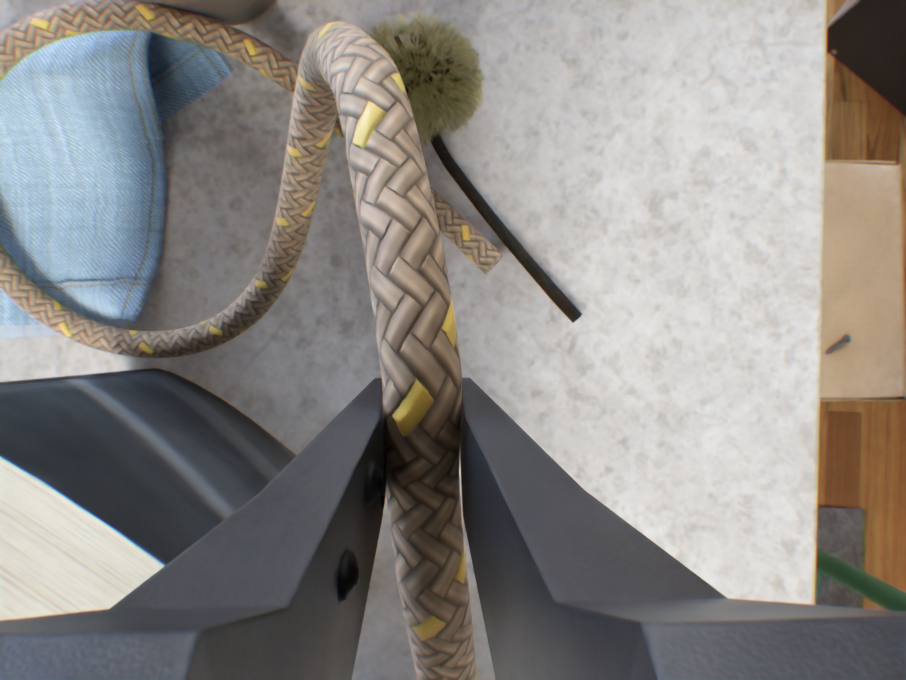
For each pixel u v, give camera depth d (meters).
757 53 0.363
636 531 0.083
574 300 0.358
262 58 0.327
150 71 0.354
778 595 0.355
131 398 0.279
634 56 0.362
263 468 0.301
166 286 0.356
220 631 0.054
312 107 0.191
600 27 0.362
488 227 0.358
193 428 0.288
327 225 0.357
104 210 0.353
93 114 0.334
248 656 0.060
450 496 0.121
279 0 0.360
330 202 0.358
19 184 0.350
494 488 0.094
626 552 0.079
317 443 0.102
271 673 0.066
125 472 0.213
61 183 0.352
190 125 0.358
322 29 0.152
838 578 0.891
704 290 0.359
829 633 0.051
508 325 0.357
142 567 0.179
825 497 1.267
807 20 0.364
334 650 0.091
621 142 0.361
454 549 0.124
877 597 0.808
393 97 0.122
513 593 0.089
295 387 0.355
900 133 1.288
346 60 0.128
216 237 0.357
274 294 0.292
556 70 0.361
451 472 0.119
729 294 0.359
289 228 0.257
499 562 0.095
